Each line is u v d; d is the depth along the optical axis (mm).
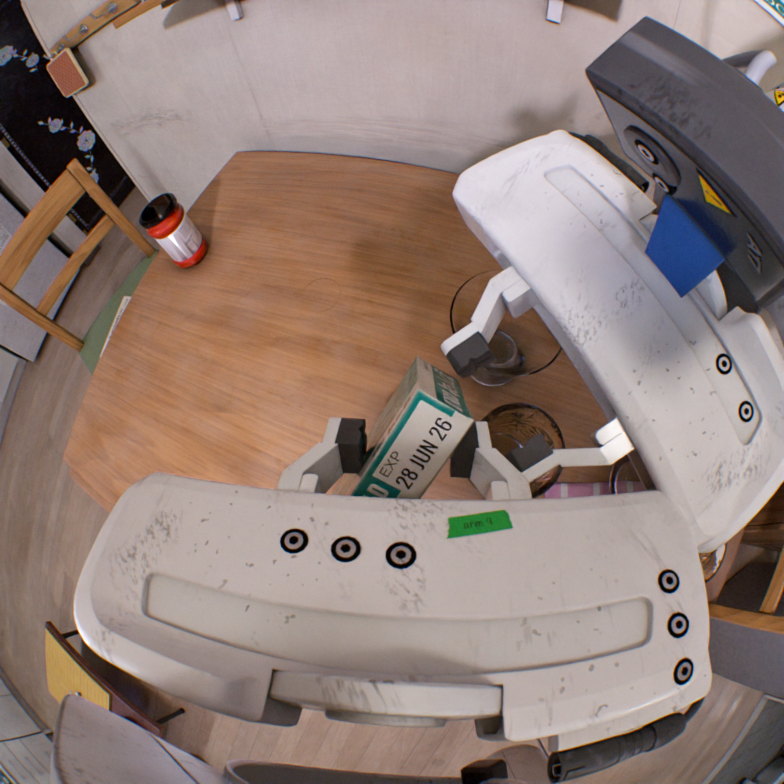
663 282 112
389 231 515
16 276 562
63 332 783
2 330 1111
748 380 89
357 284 490
